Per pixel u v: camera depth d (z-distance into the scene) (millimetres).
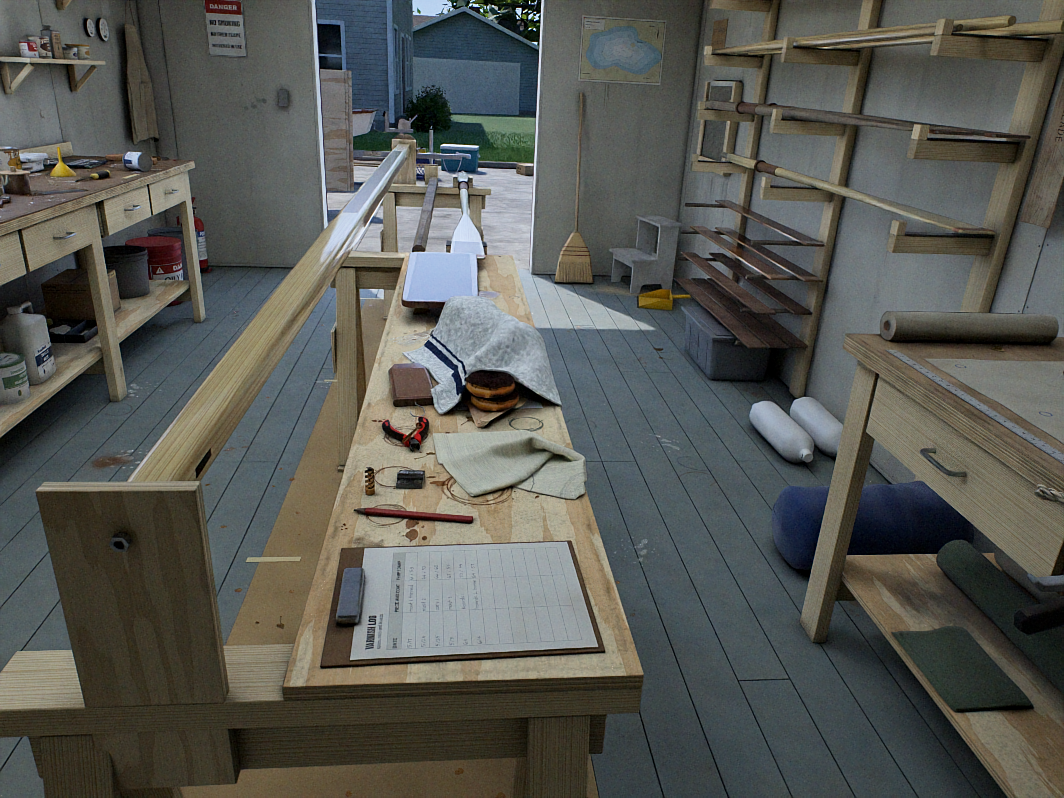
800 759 1743
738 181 4651
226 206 5544
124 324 3649
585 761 878
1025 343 1886
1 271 2456
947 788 1689
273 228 5636
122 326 3620
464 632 890
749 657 2049
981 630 1845
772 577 2392
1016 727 1563
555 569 1014
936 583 2015
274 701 811
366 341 4283
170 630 765
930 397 1551
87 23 4302
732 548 2532
